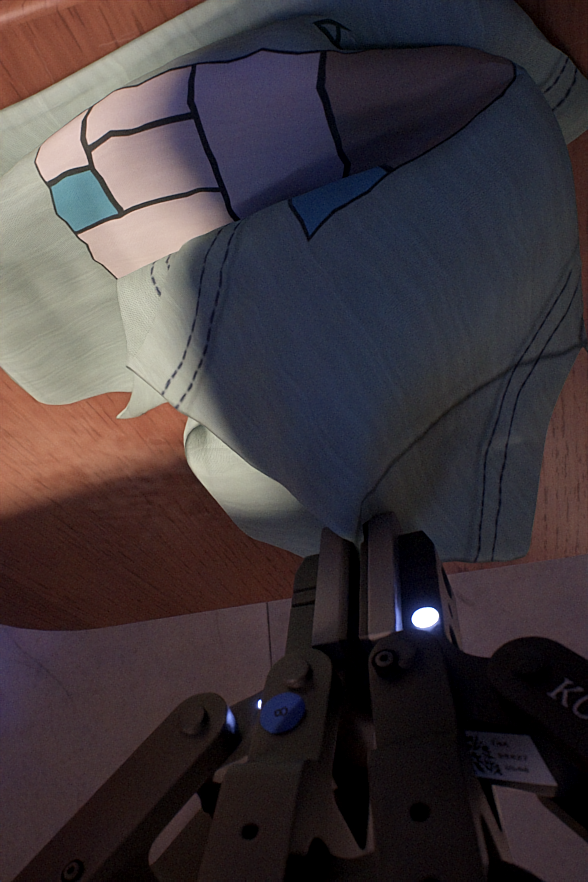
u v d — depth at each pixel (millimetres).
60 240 192
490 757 115
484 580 671
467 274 150
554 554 417
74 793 775
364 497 156
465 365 160
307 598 153
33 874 116
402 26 153
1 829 798
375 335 150
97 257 202
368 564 147
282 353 160
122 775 126
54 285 211
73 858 115
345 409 151
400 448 159
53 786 791
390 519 157
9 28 163
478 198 145
